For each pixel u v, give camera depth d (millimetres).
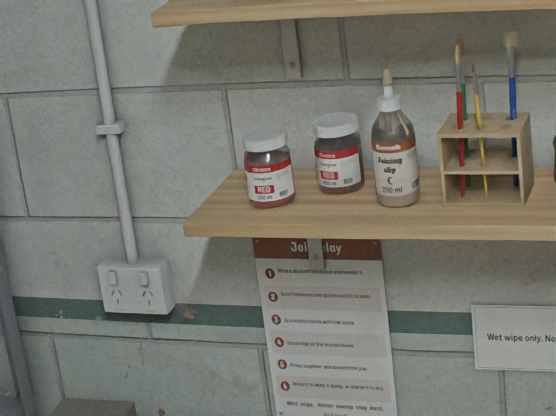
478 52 1848
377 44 1898
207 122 2041
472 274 1971
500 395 2025
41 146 2168
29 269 2266
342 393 2122
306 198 1894
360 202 1851
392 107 1775
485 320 1986
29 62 2119
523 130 1743
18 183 2211
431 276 1997
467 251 1961
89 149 2136
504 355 1995
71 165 2159
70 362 2305
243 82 1996
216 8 1745
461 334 2013
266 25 1950
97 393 2308
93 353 2279
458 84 1751
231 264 2115
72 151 2149
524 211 1738
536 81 1832
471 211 1764
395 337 2055
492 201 1771
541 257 1921
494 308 1974
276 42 1953
